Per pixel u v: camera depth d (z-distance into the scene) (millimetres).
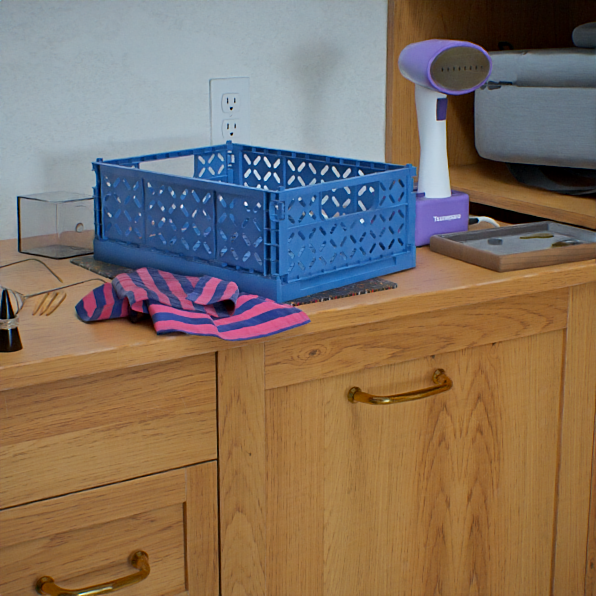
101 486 1372
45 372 1287
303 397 1502
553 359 1716
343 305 1481
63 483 1344
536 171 2104
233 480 1462
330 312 1465
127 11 1871
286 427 1498
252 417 1458
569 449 1758
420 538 1651
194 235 1552
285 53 2031
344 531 1579
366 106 2137
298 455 1516
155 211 1594
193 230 1552
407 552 1644
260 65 2011
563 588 1811
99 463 1363
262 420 1467
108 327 1394
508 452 1706
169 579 1452
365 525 1596
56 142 1853
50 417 1320
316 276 1527
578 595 1832
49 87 1830
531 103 1941
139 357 1342
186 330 1361
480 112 2054
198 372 1406
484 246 1749
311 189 1484
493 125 2019
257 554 1503
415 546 1649
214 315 1410
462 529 1689
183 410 1406
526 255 1648
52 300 1498
